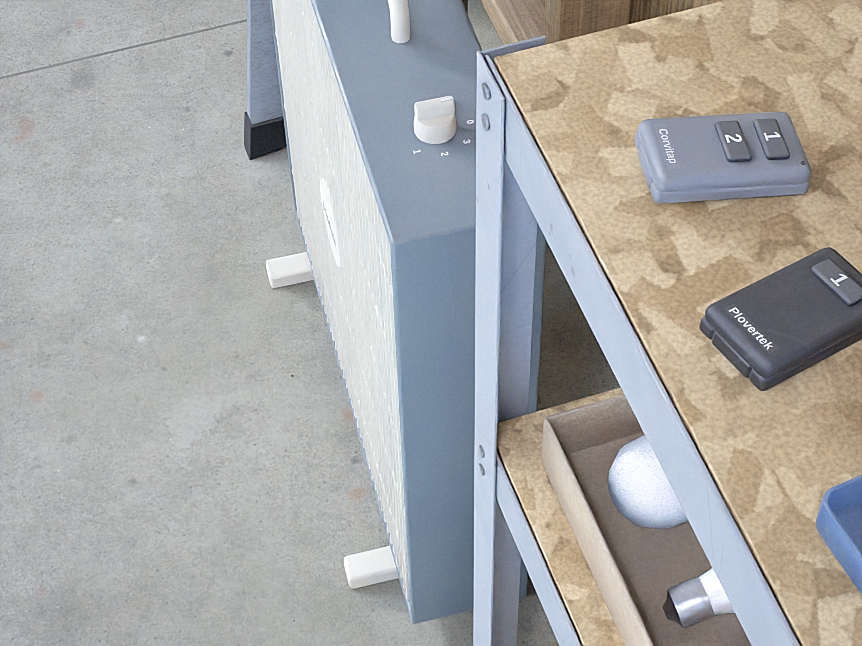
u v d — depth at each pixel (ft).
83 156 6.339
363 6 4.130
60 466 5.469
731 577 2.297
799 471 2.293
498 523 4.040
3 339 5.800
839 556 2.182
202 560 5.241
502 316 3.409
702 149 2.576
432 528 4.612
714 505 2.286
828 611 2.159
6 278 5.971
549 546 3.474
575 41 2.835
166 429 5.553
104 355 5.749
